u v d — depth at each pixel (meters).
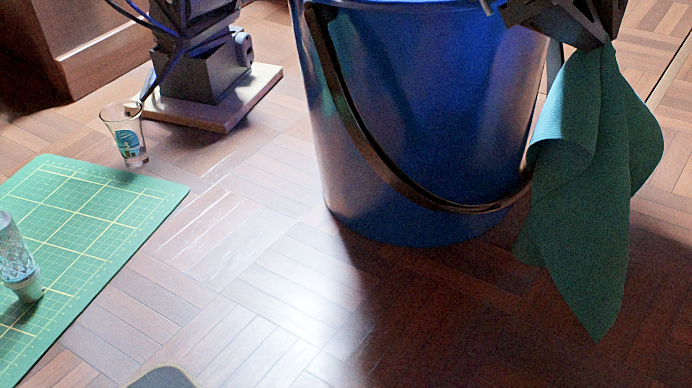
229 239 0.679
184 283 0.634
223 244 0.673
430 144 0.564
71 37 0.888
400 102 0.538
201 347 0.574
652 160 0.497
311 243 0.667
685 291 0.591
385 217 0.634
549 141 0.485
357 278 0.626
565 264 0.488
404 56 0.508
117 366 0.564
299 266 0.643
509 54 0.525
